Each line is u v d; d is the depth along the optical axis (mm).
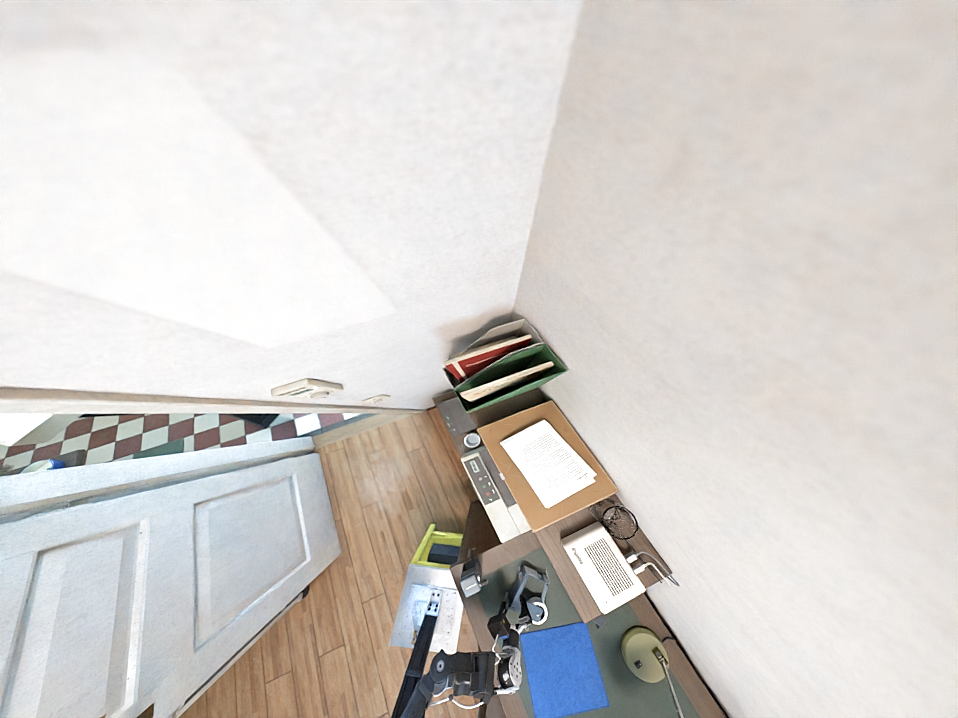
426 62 140
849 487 147
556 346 437
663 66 122
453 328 531
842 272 106
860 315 108
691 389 215
